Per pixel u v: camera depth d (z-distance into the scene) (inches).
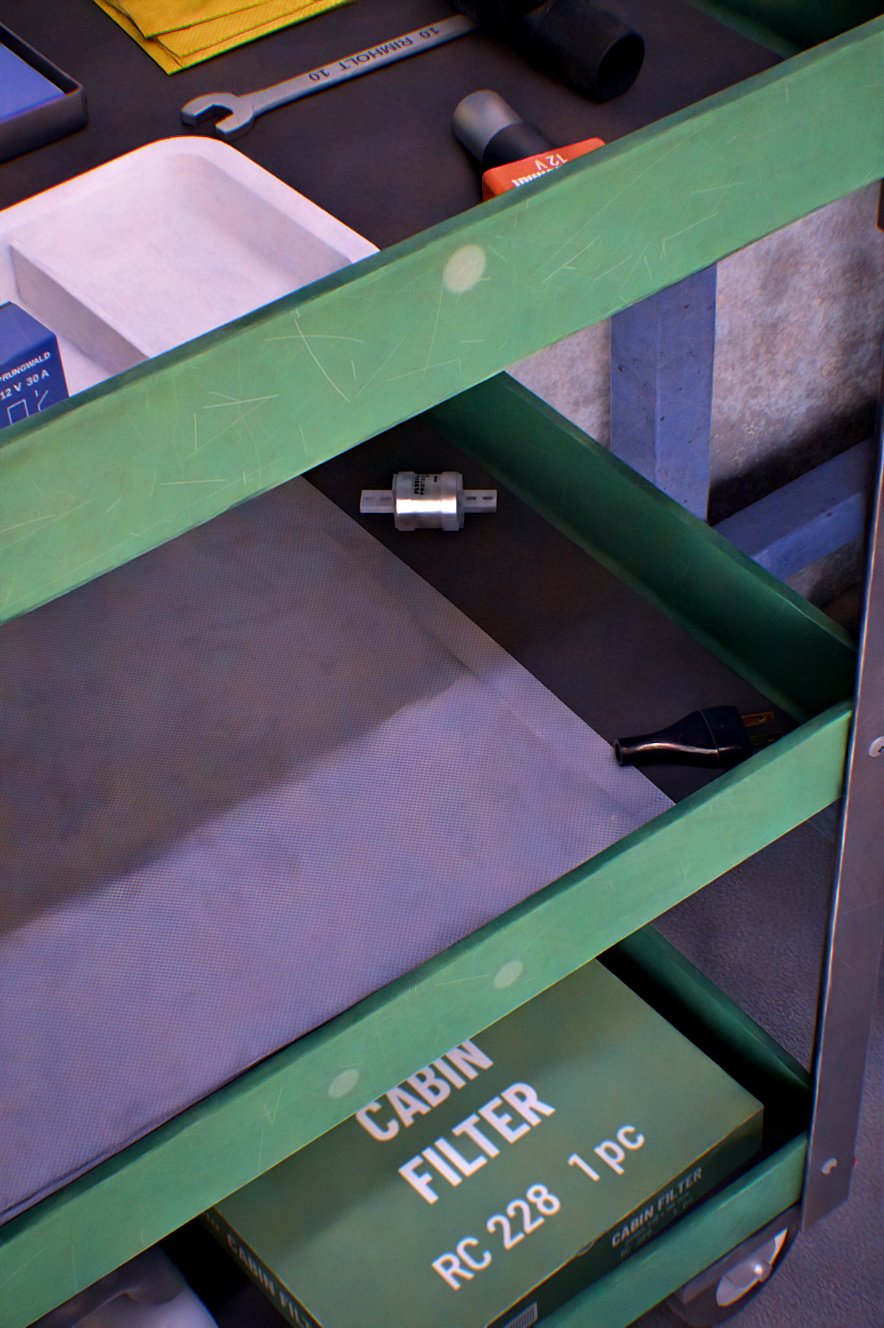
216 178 29.56
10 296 29.16
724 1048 50.04
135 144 32.06
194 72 33.35
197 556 44.57
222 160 29.48
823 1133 46.52
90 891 38.65
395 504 44.55
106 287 29.51
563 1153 47.57
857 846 40.38
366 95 32.66
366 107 32.43
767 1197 47.28
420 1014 35.10
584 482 43.59
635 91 32.37
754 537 60.19
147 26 33.78
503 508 45.38
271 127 32.19
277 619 43.10
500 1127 48.10
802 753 37.92
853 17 31.55
